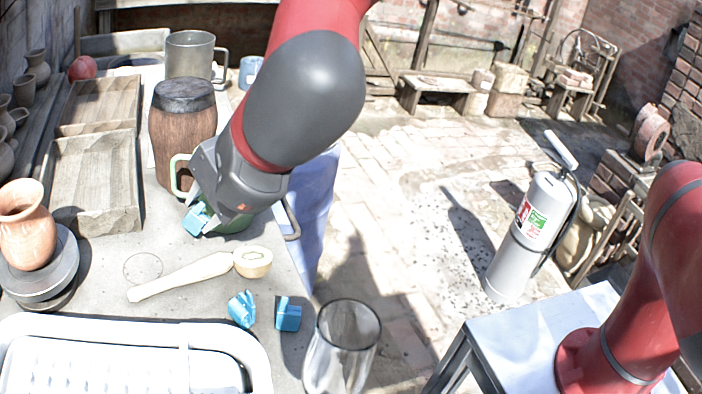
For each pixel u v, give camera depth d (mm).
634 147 2058
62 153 722
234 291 605
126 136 783
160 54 1682
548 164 2408
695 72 1877
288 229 1357
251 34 3305
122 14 2682
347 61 338
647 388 494
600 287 771
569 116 4357
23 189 443
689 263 290
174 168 644
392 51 3971
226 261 609
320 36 337
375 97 3417
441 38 4088
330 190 1396
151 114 664
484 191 2656
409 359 1591
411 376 1530
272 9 3239
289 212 876
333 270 1874
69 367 395
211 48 970
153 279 582
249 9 3155
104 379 391
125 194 691
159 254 621
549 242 1704
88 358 414
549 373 585
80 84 912
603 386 519
